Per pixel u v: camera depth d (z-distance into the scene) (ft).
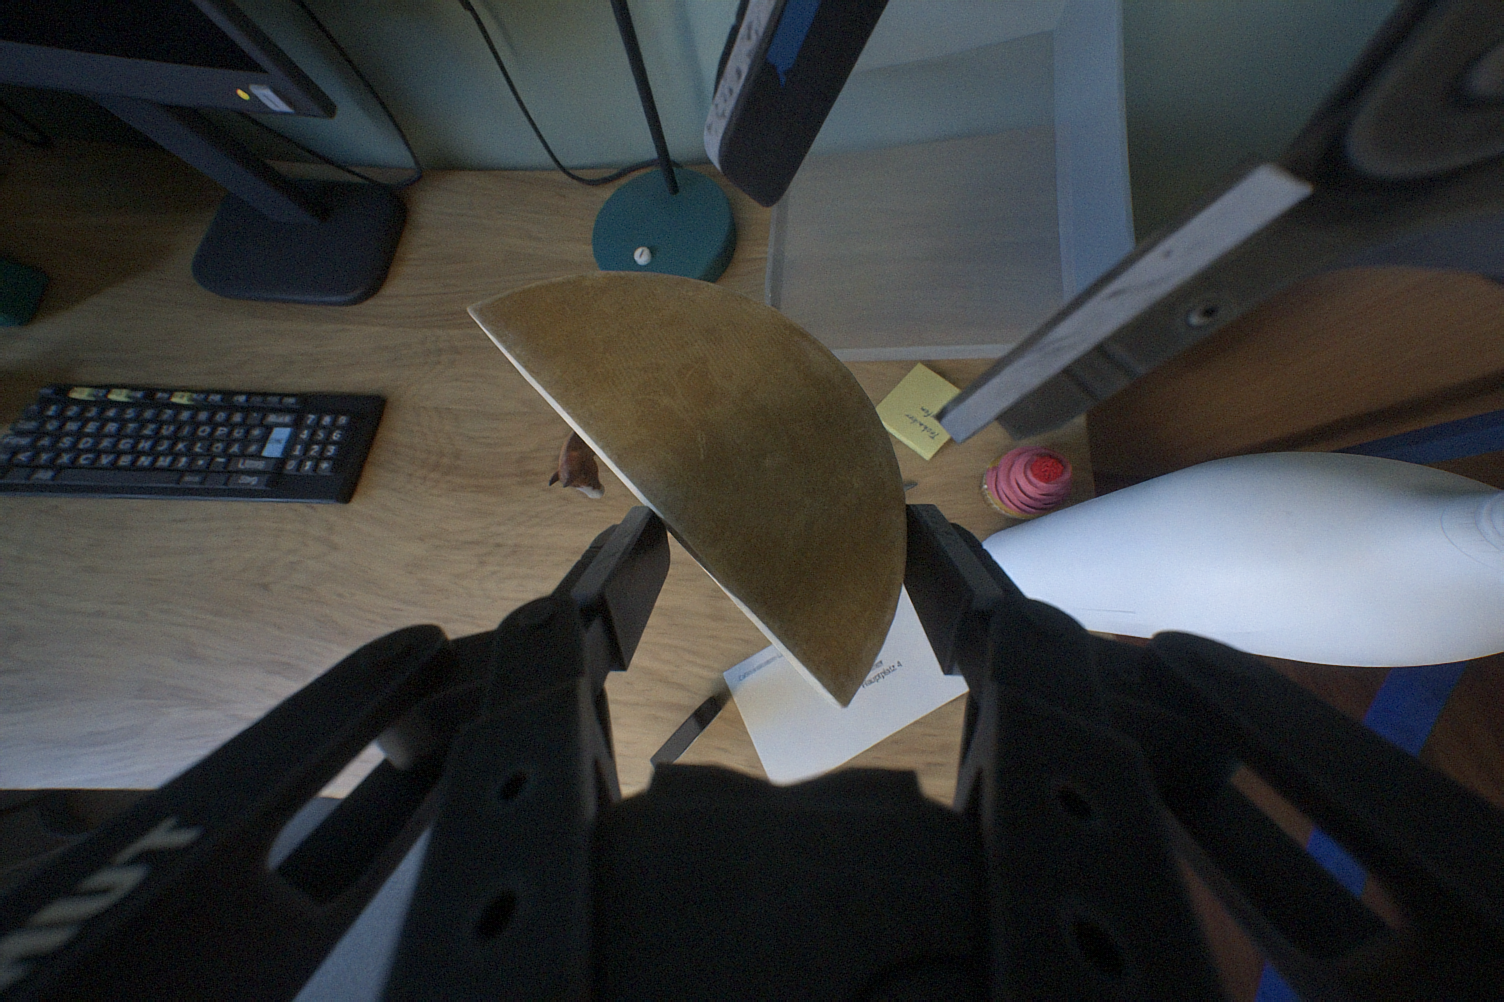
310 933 0.164
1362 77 0.171
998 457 1.138
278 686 1.363
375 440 1.582
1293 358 1.980
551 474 1.441
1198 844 0.180
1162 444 2.848
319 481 1.513
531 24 1.504
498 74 1.649
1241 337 1.889
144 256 1.968
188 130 1.572
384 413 1.612
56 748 1.402
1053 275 1.368
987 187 1.498
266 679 1.375
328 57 1.723
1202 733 0.178
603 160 1.875
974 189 1.504
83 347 1.857
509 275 1.722
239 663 1.403
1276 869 0.176
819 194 1.606
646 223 1.563
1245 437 2.636
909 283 1.442
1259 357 1.991
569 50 1.546
